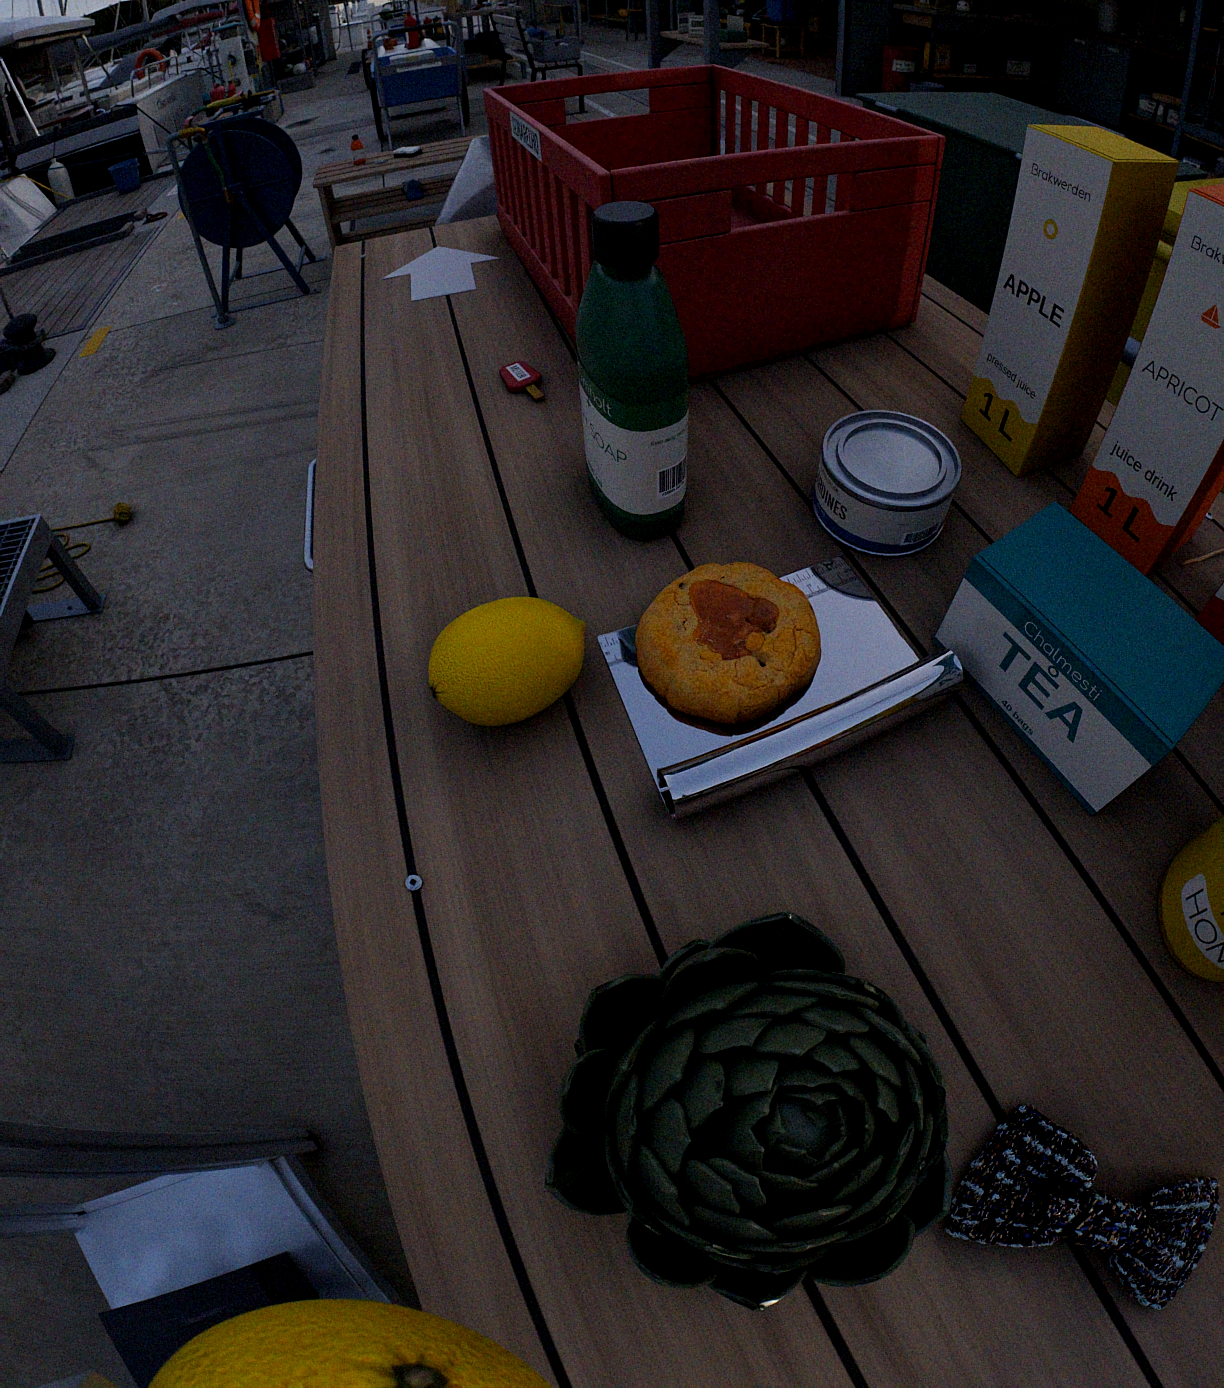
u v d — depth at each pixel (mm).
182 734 1056
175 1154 263
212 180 2351
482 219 865
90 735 1020
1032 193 351
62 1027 515
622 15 11744
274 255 3110
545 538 399
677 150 840
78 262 3451
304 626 1301
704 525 400
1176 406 283
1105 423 441
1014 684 257
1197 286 258
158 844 853
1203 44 4168
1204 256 250
